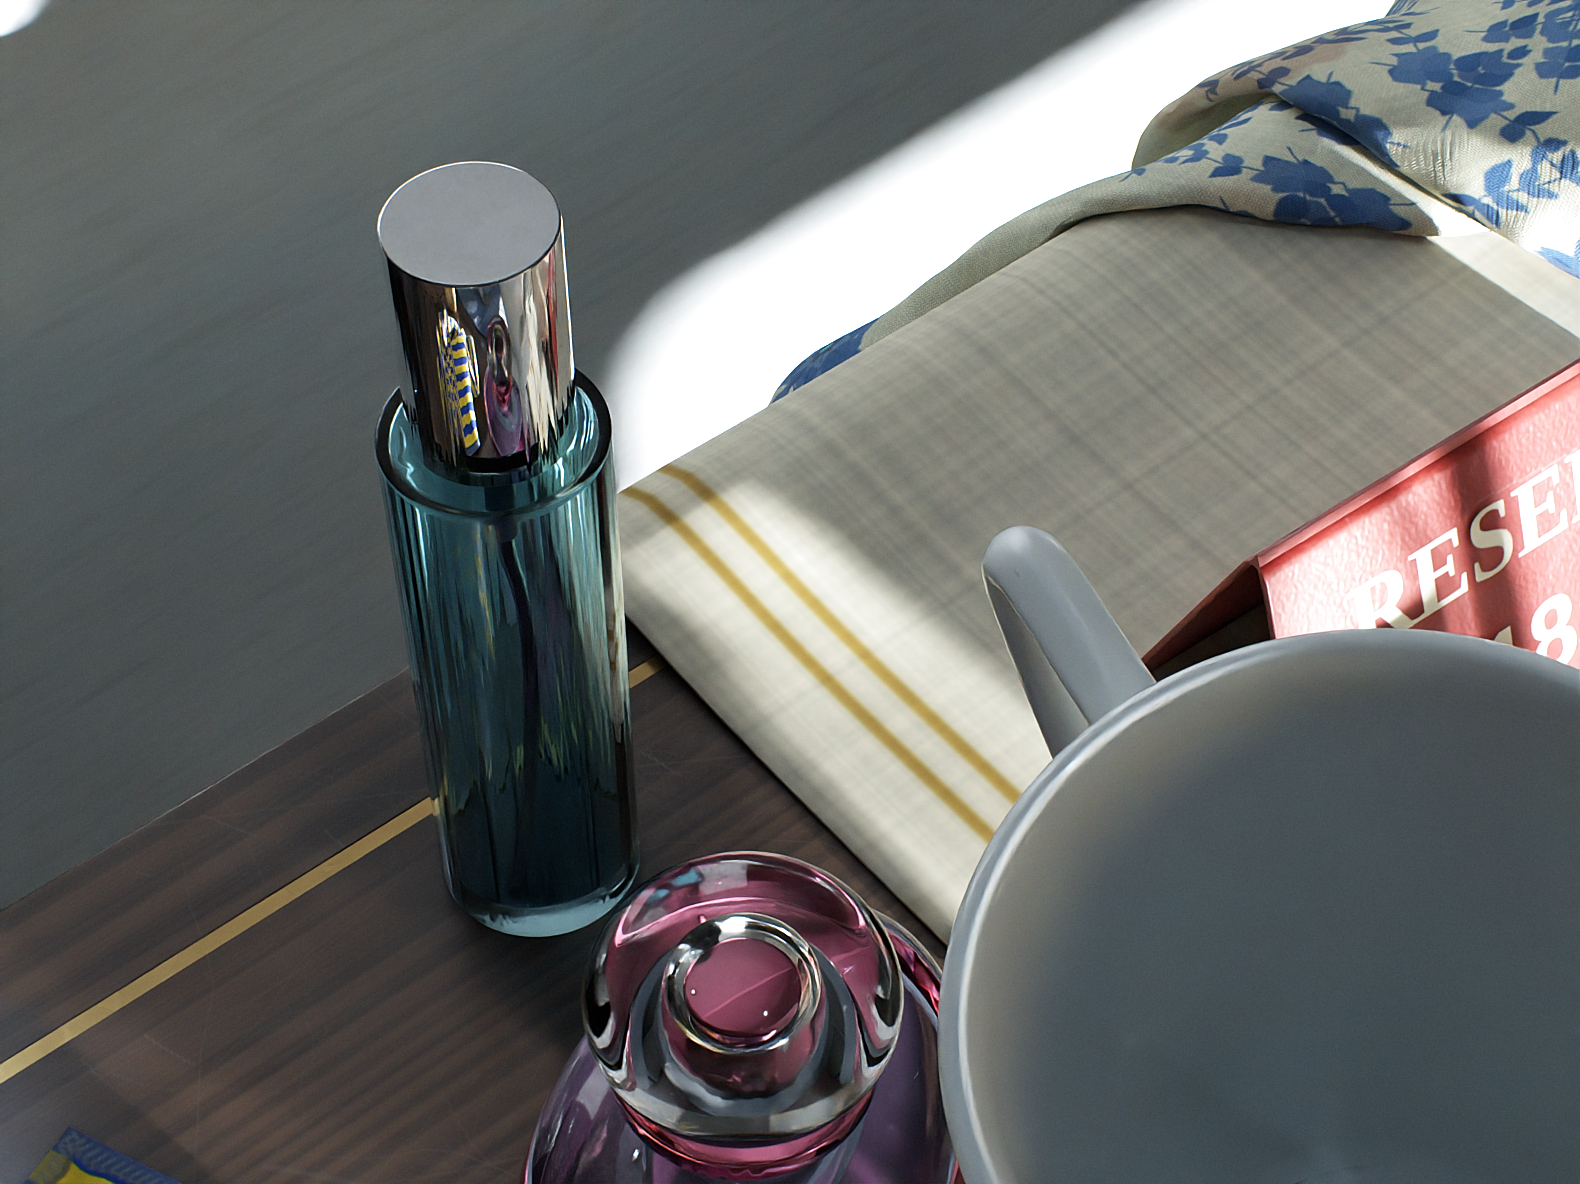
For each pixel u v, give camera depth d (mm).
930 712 491
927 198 928
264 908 466
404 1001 455
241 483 780
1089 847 324
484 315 363
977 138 927
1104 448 530
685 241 853
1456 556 459
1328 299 556
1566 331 551
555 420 385
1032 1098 320
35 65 647
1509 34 577
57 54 649
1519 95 562
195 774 843
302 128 716
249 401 763
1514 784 326
